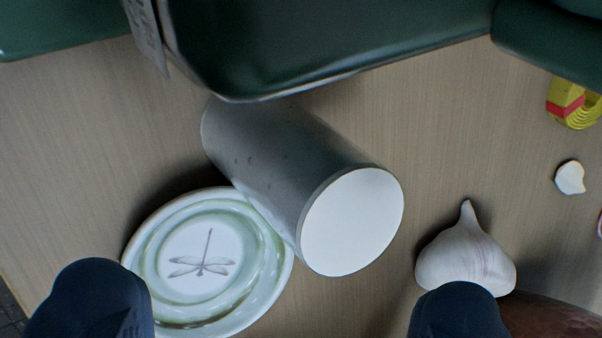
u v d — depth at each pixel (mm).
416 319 134
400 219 229
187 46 88
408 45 101
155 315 302
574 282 574
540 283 538
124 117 245
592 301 628
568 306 464
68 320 117
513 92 359
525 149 401
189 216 281
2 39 193
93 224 268
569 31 90
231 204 287
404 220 381
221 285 322
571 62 91
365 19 92
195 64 89
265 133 227
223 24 83
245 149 233
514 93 360
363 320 428
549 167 429
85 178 253
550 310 449
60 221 259
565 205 475
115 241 279
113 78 233
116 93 237
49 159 240
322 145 213
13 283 266
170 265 295
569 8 89
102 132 244
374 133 322
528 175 422
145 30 100
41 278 271
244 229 304
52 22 197
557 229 492
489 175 398
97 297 117
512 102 364
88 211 263
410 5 94
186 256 297
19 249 257
